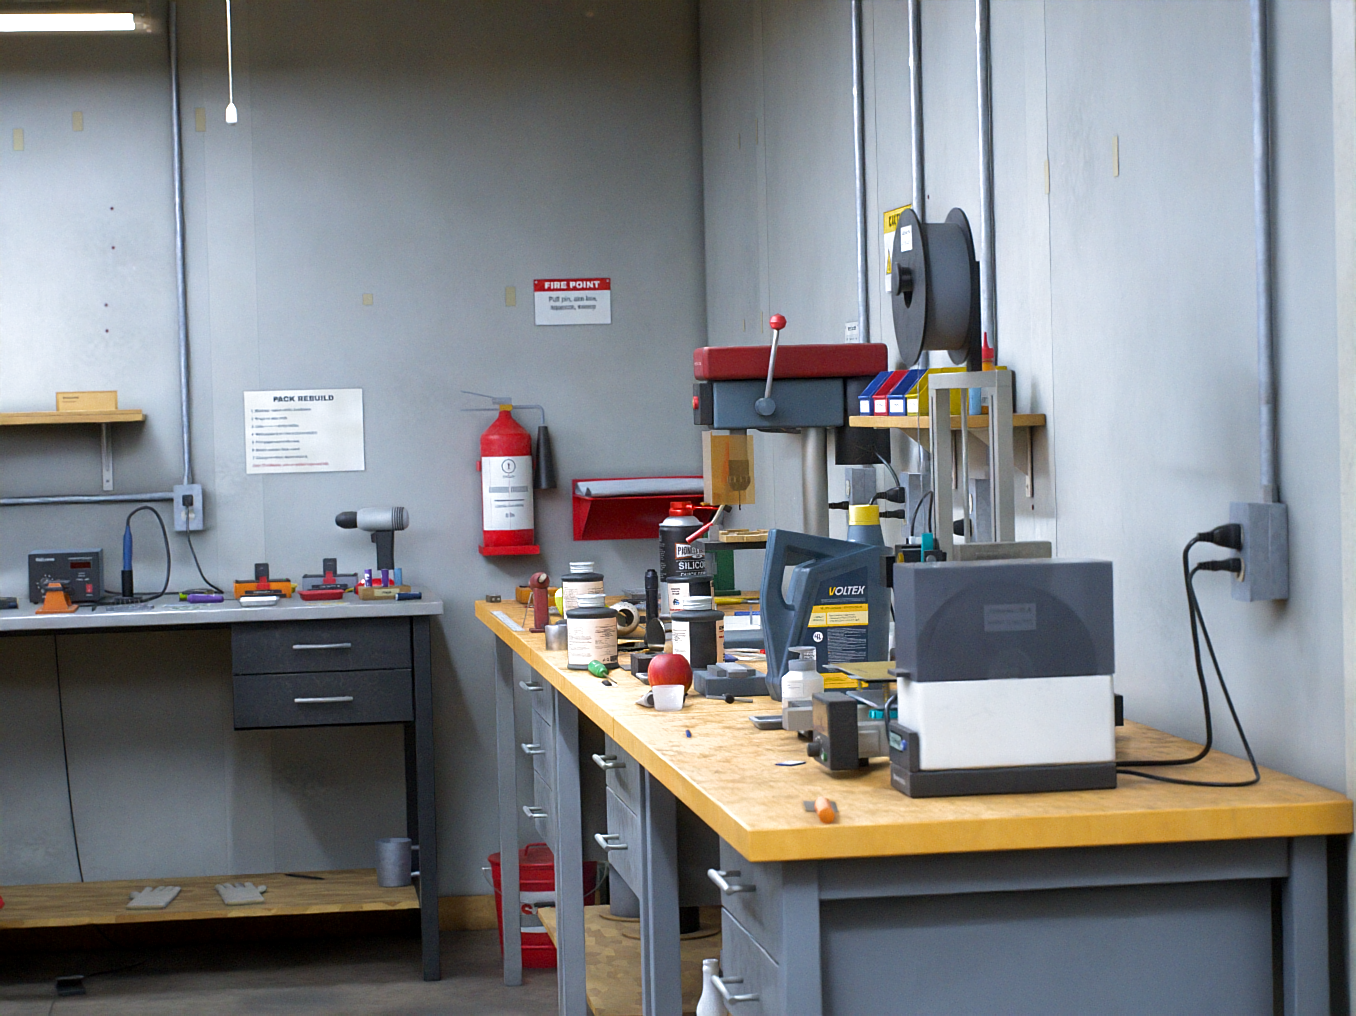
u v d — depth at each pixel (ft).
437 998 22.593
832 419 17.788
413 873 24.335
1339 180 10.615
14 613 23.068
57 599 22.935
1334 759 10.968
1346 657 10.695
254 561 25.199
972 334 12.261
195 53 25.004
